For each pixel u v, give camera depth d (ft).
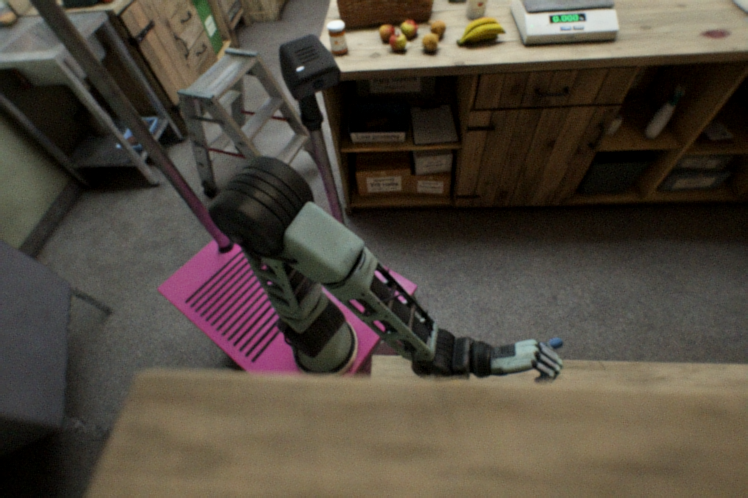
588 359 5.158
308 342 2.709
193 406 0.321
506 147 5.445
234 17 12.531
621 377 2.286
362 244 1.723
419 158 6.102
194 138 6.373
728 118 5.848
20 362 4.073
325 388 0.321
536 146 5.402
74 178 7.997
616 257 6.076
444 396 0.309
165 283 4.083
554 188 6.117
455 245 6.485
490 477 0.273
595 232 6.401
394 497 0.271
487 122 5.102
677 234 6.239
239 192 1.499
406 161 6.450
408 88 6.230
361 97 6.451
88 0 6.645
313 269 1.651
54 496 4.711
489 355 2.048
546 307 5.664
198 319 3.783
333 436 0.298
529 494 0.265
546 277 5.967
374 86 6.254
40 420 4.030
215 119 5.728
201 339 5.828
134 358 5.733
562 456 0.277
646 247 6.140
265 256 1.585
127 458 0.301
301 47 2.060
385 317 1.819
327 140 8.514
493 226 6.661
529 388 0.307
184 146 8.832
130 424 0.317
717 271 5.780
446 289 5.989
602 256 6.109
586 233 6.404
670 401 0.293
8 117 6.709
